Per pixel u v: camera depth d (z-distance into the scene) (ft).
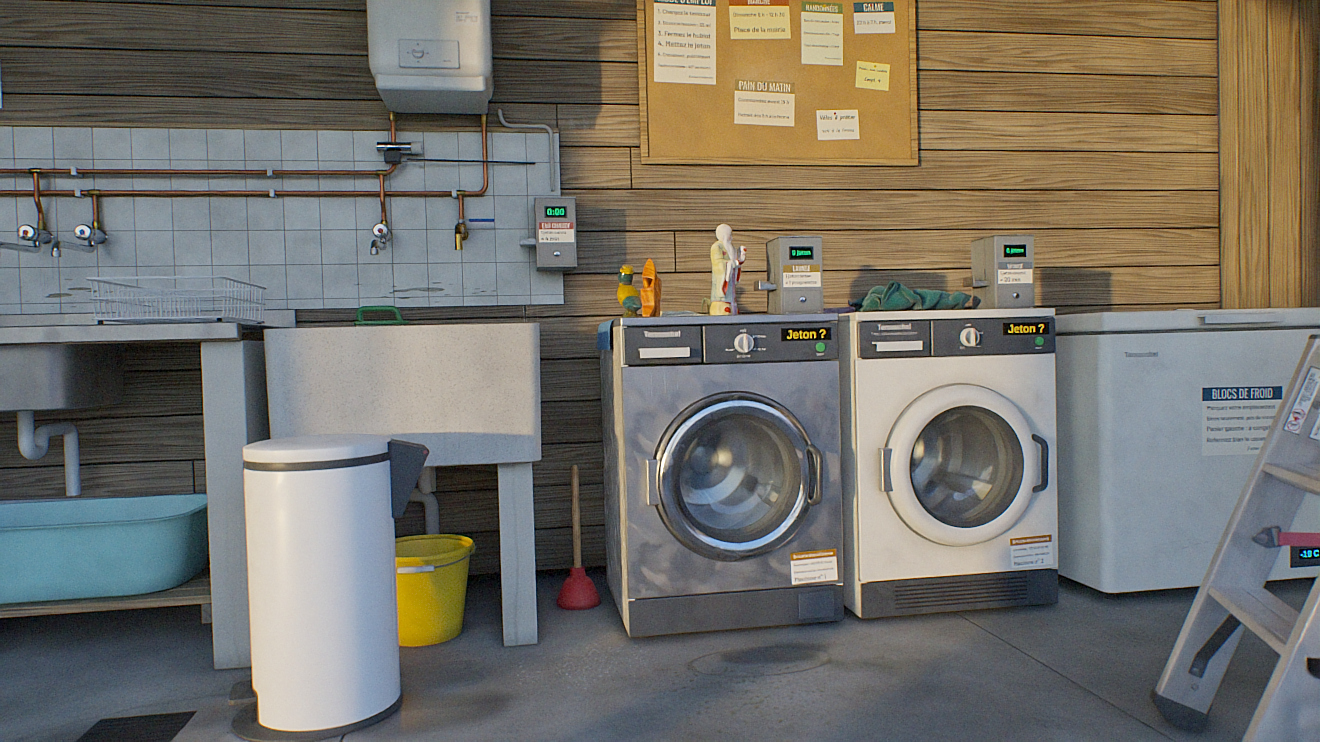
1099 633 7.442
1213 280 10.623
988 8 10.073
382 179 8.863
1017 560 8.077
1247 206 10.216
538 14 9.251
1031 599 8.119
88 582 7.129
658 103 9.434
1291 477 4.975
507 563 7.504
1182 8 10.475
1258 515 5.406
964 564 7.995
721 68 9.537
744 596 7.671
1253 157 10.112
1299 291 9.580
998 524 7.873
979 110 10.094
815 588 7.775
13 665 7.391
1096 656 6.908
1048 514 8.120
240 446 7.133
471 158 9.139
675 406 7.526
